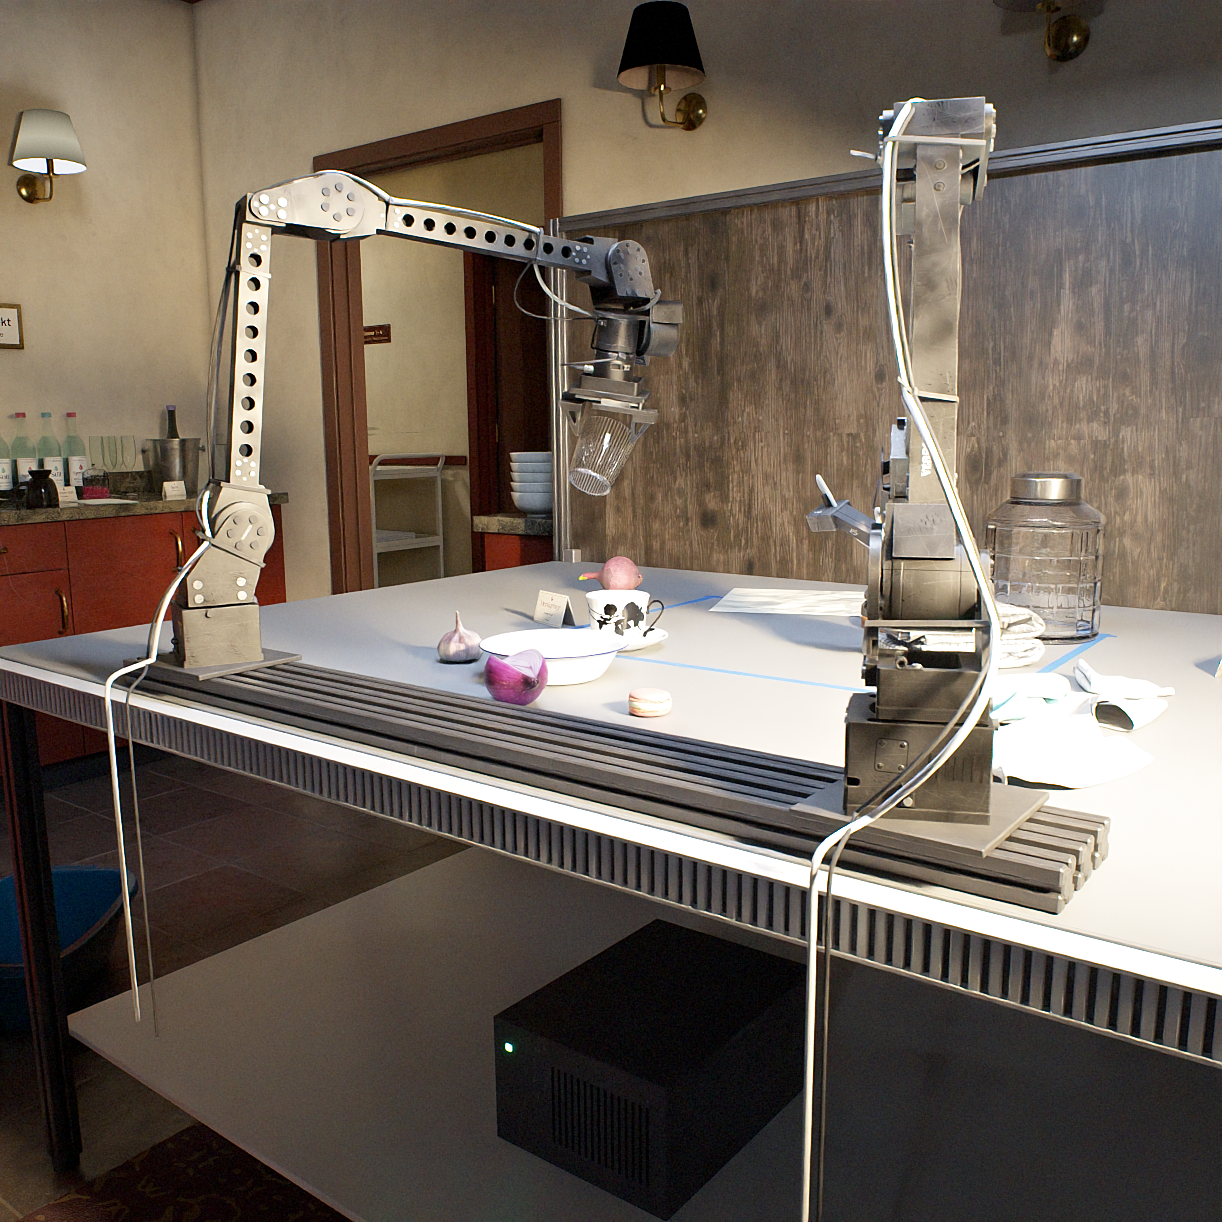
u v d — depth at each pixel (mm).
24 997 2043
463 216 5728
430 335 5982
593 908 2092
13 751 1573
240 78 4171
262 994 1778
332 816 3283
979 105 841
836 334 2084
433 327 5961
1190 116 2343
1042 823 771
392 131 3738
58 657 1513
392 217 1332
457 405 5934
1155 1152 1357
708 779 865
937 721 744
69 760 3585
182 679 1266
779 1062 1441
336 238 1321
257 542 1282
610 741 973
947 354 812
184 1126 1808
